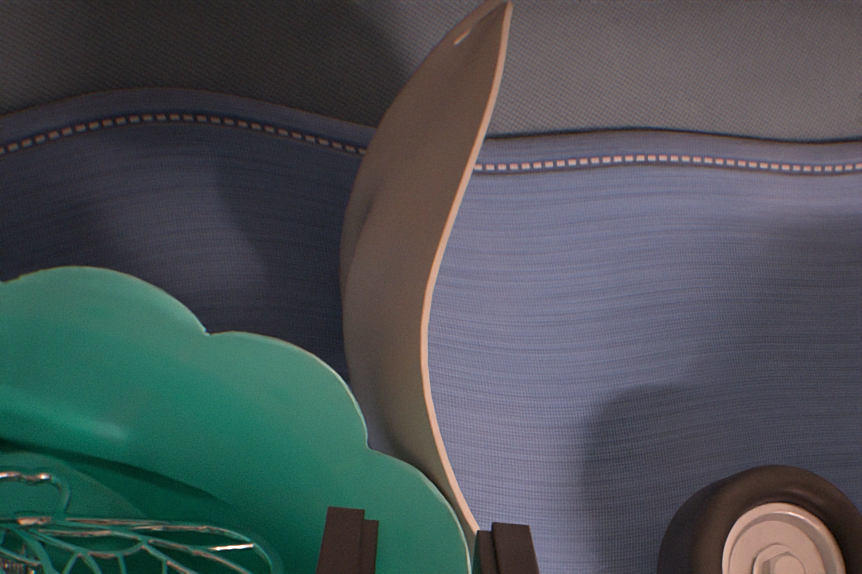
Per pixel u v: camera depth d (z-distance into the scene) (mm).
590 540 584
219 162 551
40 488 518
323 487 462
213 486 496
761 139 631
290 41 568
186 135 548
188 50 555
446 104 459
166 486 509
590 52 610
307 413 442
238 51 561
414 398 429
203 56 557
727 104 628
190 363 443
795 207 629
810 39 645
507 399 579
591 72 609
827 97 644
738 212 620
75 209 532
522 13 601
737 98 630
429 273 425
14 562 488
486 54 447
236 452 475
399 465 434
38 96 535
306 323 556
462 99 449
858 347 633
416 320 426
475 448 573
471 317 577
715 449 606
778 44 639
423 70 492
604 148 603
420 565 448
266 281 552
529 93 599
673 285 607
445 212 428
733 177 621
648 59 618
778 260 624
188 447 485
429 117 467
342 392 427
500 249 584
